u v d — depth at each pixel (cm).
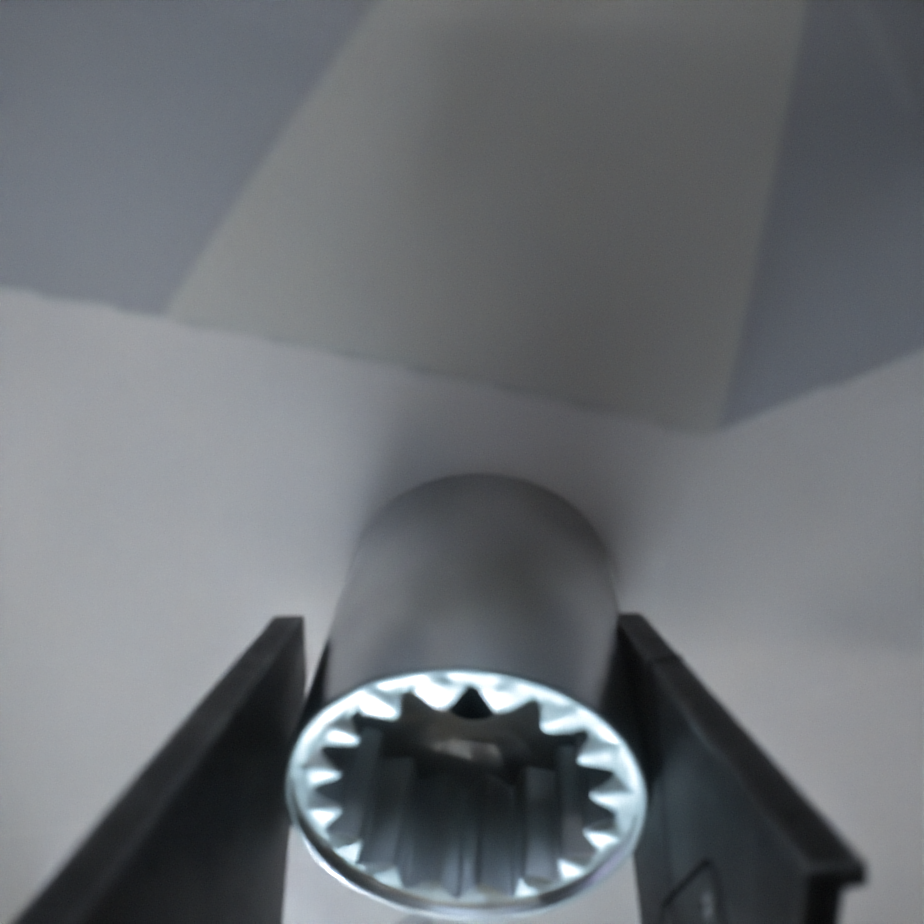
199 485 13.7
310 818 10.3
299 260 12.0
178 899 6.1
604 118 10.9
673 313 12.0
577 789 11.3
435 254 11.9
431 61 10.7
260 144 11.3
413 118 11.1
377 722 12.2
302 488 13.6
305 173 11.5
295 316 12.4
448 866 11.1
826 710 15.0
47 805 17.7
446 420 13.0
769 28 10.2
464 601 10.0
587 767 10.9
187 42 10.7
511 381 12.6
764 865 5.8
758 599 14.0
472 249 11.8
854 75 10.4
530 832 11.2
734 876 6.4
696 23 10.3
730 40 10.3
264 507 13.8
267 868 9.2
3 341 12.8
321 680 10.0
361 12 10.5
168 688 15.7
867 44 10.2
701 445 12.9
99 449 13.6
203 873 6.8
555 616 10.2
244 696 8.6
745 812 6.3
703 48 10.4
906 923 17.8
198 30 10.6
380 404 12.9
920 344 11.9
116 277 12.3
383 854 10.7
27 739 16.8
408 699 11.9
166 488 13.8
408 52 10.7
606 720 9.1
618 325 12.1
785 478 13.0
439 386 12.7
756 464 12.9
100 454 13.6
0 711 16.5
